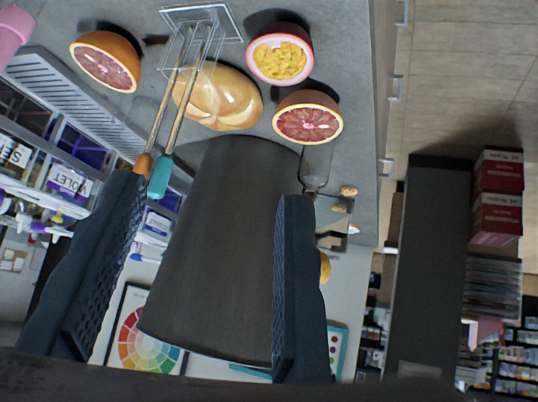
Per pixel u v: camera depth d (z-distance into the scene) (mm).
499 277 2350
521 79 1459
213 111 378
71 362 76
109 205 126
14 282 7023
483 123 1845
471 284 2382
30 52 377
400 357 1997
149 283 1273
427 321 2021
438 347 1960
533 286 5134
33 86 455
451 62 1475
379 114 709
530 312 5226
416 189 2290
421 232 2195
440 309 2023
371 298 5966
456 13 1227
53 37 361
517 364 5044
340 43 296
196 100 358
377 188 644
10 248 6885
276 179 494
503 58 1374
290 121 365
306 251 125
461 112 1801
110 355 1215
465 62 1454
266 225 465
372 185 599
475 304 2334
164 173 255
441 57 1462
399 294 2113
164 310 447
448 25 1290
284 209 140
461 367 2504
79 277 101
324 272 626
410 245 2188
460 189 2214
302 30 268
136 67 334
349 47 299
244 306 423
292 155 524
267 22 290
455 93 1667
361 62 314
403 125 2055
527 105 1612
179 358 1147
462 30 1295
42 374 71
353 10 259
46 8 315
